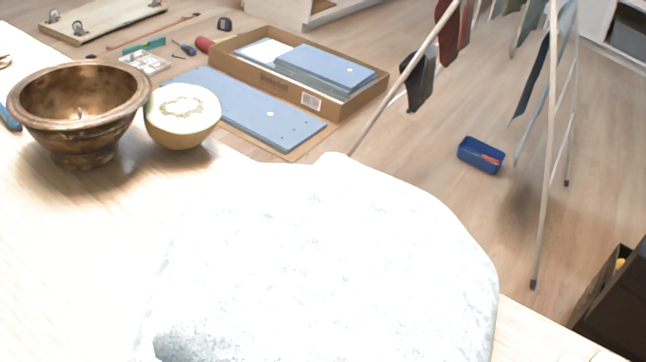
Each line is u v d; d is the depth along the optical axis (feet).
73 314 0.792
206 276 0.839
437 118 6.414
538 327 0.919
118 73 1.182
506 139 6.284
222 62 6.538
